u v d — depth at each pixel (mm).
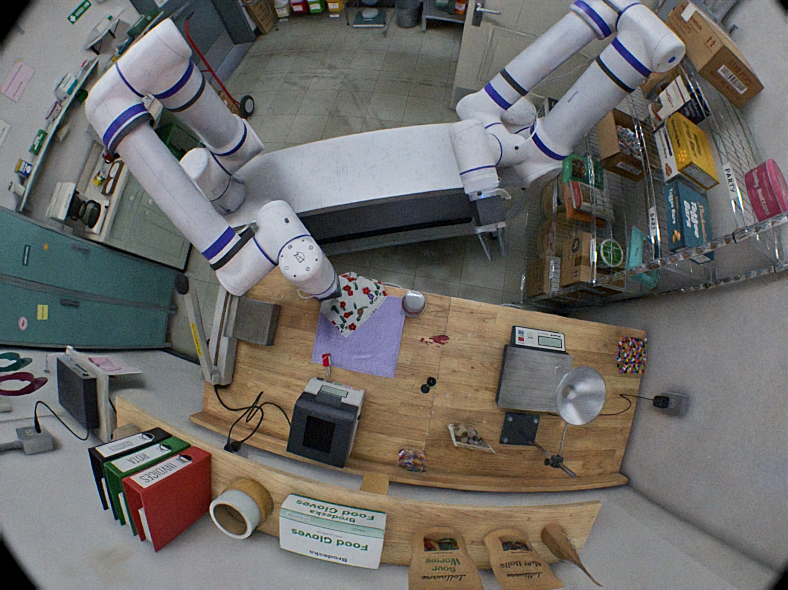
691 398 681
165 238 1604
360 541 424
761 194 288
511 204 2008
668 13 507
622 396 968
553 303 1908
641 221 1133
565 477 924
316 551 419
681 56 330
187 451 472
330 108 2136
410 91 2157
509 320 1019
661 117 676
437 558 397
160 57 333
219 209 1070
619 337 1006
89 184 1101
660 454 741
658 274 896
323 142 1158
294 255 599
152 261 1685
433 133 1162
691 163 547
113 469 280
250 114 2115
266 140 2099
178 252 1766
